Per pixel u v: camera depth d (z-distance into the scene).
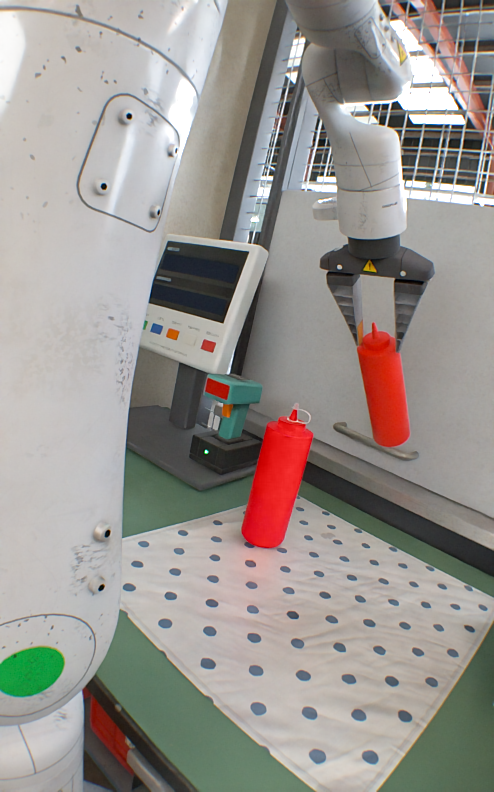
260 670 0.435
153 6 0.093
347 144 0.397
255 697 0.396
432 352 0.867
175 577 0.566
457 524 0.767
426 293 0.870
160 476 0.855
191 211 1.204
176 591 0.538
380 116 8.979
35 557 0.122
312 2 0.257
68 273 0.108
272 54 1.141
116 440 0.139
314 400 1.063
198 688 0.394
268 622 0.516
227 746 0.333
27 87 0.086
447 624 0.559
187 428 1.089
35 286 0.103
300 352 1.087
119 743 0.837
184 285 0.998
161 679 0.396
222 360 0.925
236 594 0.558
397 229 0.445
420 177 9.438
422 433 0.885
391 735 0.365
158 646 0.439
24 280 0.101
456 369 0.834
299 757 0.331
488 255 0.779
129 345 0.134
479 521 0.766
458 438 0.834
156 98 0.106
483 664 0.481
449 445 0.846
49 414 0.115
